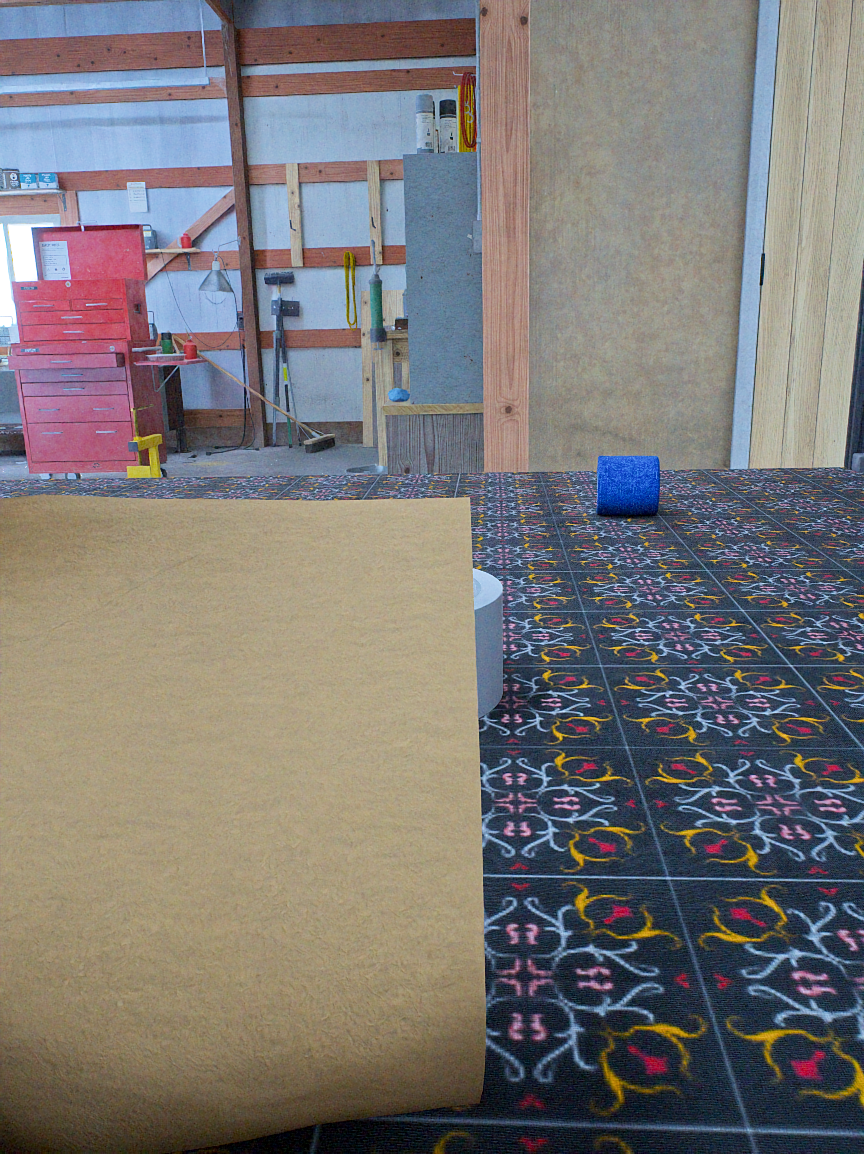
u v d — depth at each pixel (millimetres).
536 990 230
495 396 2865
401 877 162
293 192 7053
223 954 157
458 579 206
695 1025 218
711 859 284
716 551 661
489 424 2889
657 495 763
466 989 154
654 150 2670
